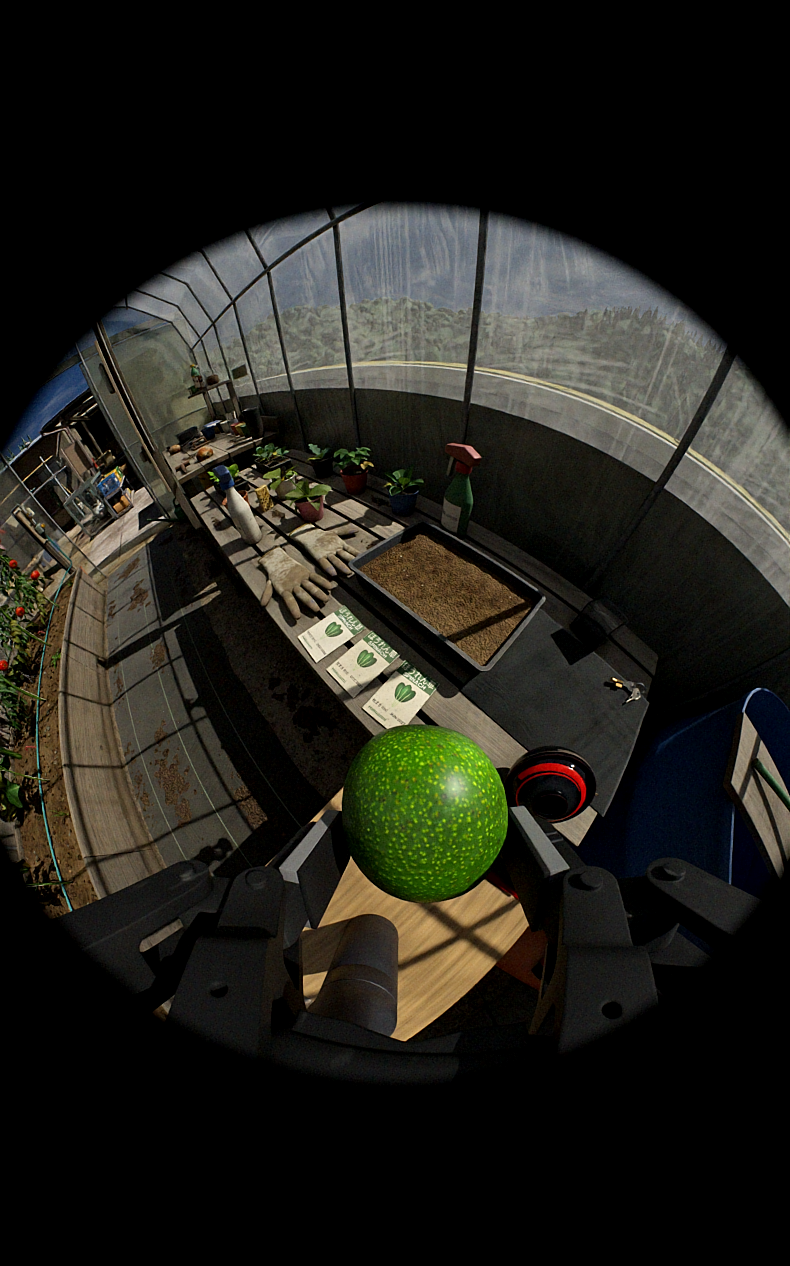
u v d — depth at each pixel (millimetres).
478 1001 443
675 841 211
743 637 320
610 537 520
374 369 600
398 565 517
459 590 482
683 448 217
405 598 470
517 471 599
